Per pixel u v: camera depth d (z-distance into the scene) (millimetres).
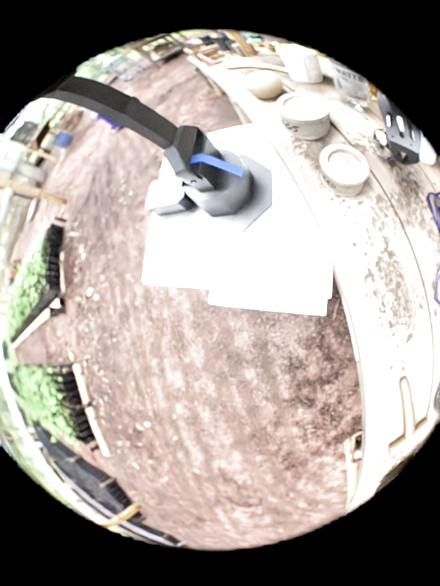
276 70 256
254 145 377
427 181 139
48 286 1618
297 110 202
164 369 1088
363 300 202
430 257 152
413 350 160
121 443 1279
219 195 315
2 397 18578
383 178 184
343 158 185
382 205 189
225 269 391
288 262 338
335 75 130
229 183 308
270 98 265
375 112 166
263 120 272
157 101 1417
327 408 690
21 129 1508
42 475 9761
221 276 394
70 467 1754
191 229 434
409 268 171
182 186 357
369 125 181
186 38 1574
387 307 186
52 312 1586
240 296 906
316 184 233
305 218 326
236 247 384
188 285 427
